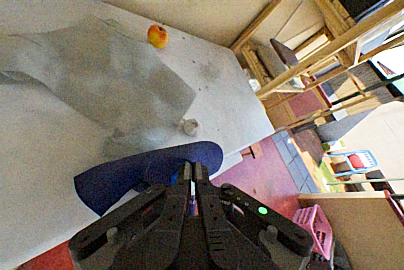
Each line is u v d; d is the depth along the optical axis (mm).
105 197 172
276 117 2262
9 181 178
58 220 189
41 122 217
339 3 562
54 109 232
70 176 212
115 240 74
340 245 1888
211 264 56
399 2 448
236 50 899
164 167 166
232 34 819
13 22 247
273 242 74
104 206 165
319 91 1817
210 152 197
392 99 2217
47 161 204
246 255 63
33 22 265
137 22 433
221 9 644
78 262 66
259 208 88
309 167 3077
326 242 1773
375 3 522
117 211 86
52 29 280
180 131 365
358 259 1823
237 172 1676
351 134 3990
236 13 695
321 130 4461
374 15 486
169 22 606
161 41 402
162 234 64
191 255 63
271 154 2321
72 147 227
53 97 238
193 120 354
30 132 206
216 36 786
